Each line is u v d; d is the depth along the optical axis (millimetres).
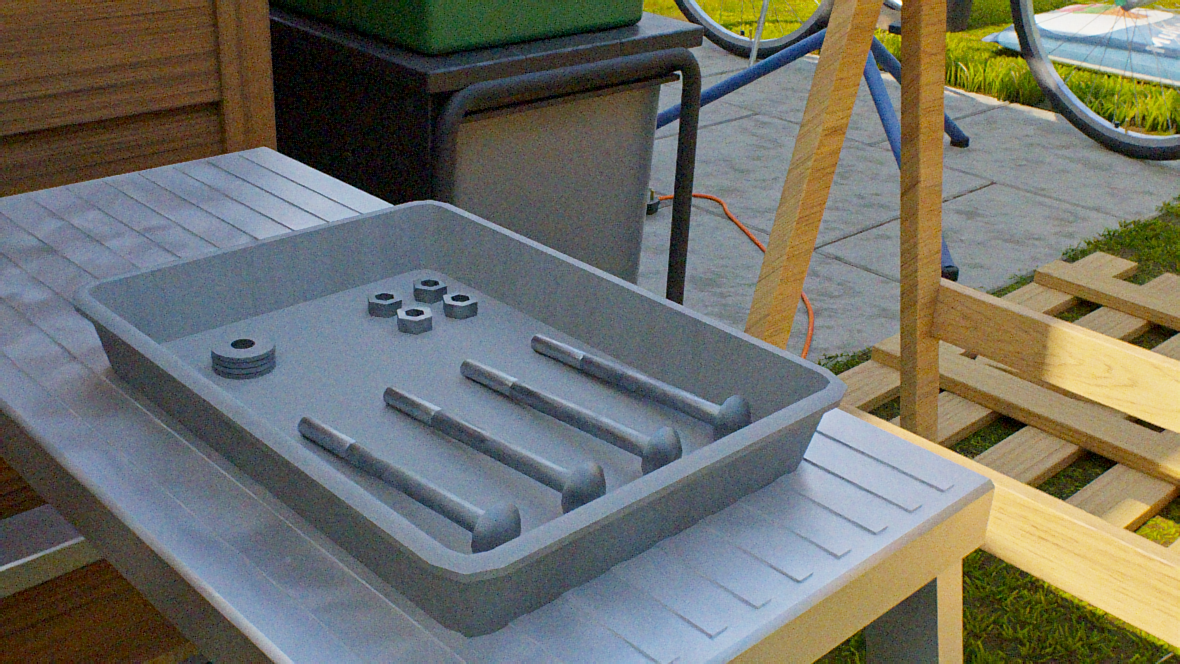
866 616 520
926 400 1396
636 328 639
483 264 715
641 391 602
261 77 1020
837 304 1998
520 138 1457
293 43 1464
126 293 627
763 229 2286
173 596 496
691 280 2058
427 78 1297
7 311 678
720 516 532
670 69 1565
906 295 1315
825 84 1084
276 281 682
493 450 543
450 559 428
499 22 1385
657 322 629
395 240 730
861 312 1974
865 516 535
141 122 977
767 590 487
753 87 3191
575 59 1424
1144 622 915
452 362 638
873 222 2344
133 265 740
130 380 605
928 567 547
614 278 650
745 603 480
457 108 1327
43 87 909
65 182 945
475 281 721
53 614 1062
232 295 665
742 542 513
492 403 602
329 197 855
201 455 556
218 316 662
